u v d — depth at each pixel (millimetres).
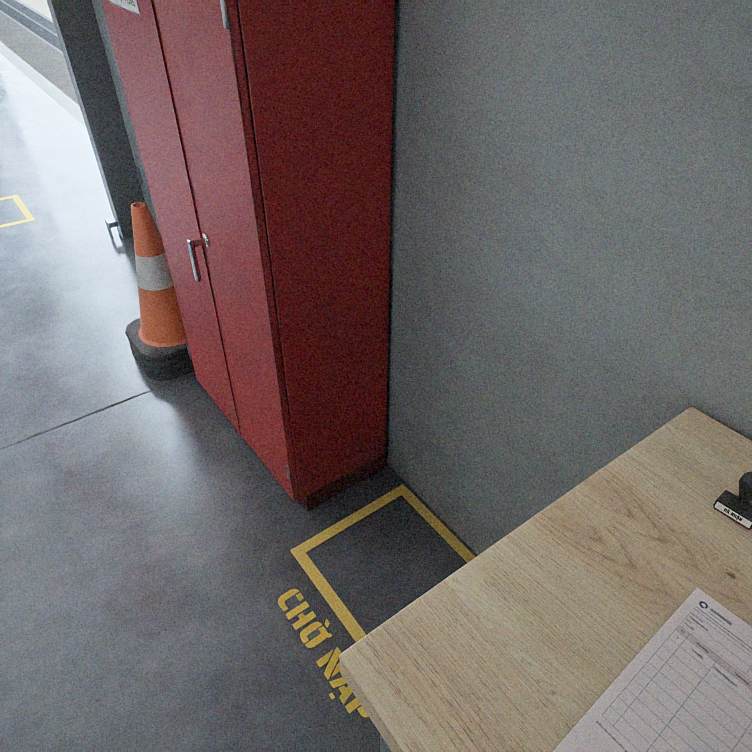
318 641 1418
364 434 1679
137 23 1226
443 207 1185
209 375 1879
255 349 1412
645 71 773
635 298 909
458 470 1520
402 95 1160
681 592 645
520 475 1314
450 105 1068
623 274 910
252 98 997
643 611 628
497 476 1387
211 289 1506
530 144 959
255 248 1174
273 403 1457
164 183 1493
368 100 1132
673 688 568
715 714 552
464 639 603
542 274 1040
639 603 635
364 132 1163
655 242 848
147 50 1238
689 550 686
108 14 1347
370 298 1410
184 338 2158
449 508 1635
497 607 629
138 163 2828
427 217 1237
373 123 1164
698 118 743
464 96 1033
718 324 820
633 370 962
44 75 5478
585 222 929
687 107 749
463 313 1260
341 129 1128
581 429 1107
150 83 1299
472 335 1263
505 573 660
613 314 952
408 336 1471
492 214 1083
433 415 1517
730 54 692
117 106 2706
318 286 1293
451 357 1356
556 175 940
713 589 649
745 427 846
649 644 600
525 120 949
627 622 619
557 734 538
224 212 1236
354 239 1286
